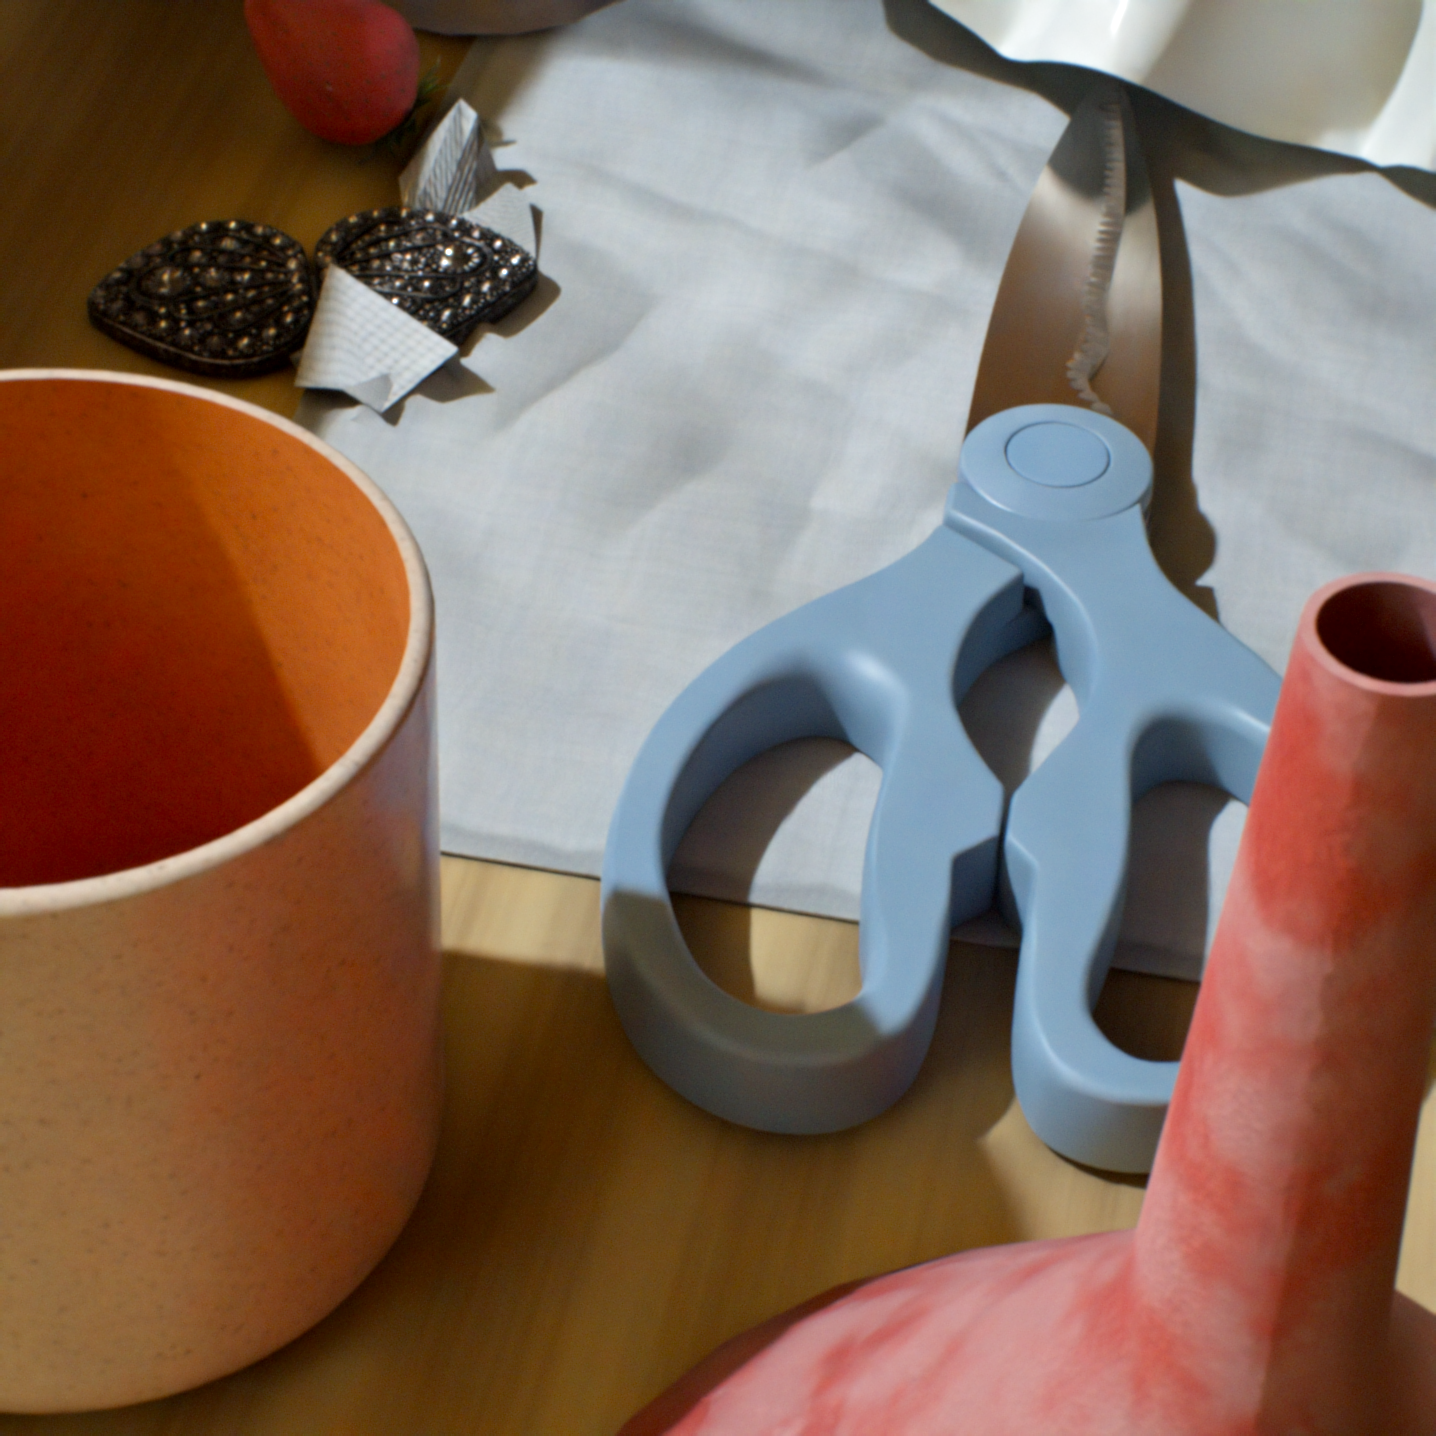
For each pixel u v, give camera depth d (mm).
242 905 343
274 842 341
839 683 462
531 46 585
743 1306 404
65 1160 356
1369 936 268
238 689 416
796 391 522
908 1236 412
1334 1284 292
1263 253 550
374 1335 399
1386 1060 277
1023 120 574
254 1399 393
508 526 498
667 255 545
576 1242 410
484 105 572
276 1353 397
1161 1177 296
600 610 486
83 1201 360
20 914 333
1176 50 547
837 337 532
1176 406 522
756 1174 418
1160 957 443
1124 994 440
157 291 527
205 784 428
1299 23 559
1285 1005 274
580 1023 434
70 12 590
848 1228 412
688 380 523
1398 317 539
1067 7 556
